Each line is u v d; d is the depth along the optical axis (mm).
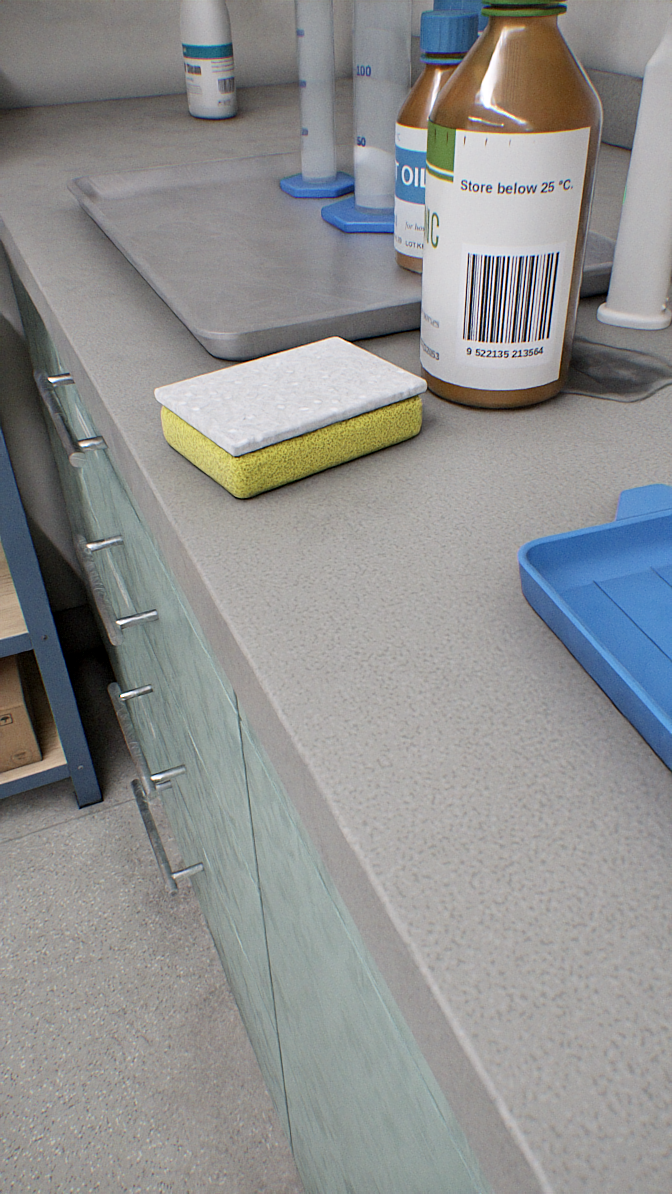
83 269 632
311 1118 709
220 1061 1090
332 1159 662
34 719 1398
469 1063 193
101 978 1180
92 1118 1042
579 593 314
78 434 993
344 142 961
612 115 904
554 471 390
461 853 233
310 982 551
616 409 436
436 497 375
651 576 320
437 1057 214
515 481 384
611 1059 191
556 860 231
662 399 444
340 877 257
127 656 1170
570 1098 185
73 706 1294
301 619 312
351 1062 498
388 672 289
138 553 778
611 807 244
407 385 397
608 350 495
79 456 642
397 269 603
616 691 263
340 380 403
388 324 509
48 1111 1049
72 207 770
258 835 586
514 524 357
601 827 239
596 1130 180
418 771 256
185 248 652
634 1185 172
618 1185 172
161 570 676
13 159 932
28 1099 1060
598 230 678
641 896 222
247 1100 1054
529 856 232
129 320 549
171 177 790
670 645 290
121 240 608
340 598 321
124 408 450
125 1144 1019
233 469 365
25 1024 1133
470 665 291
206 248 651
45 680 1250
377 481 387
